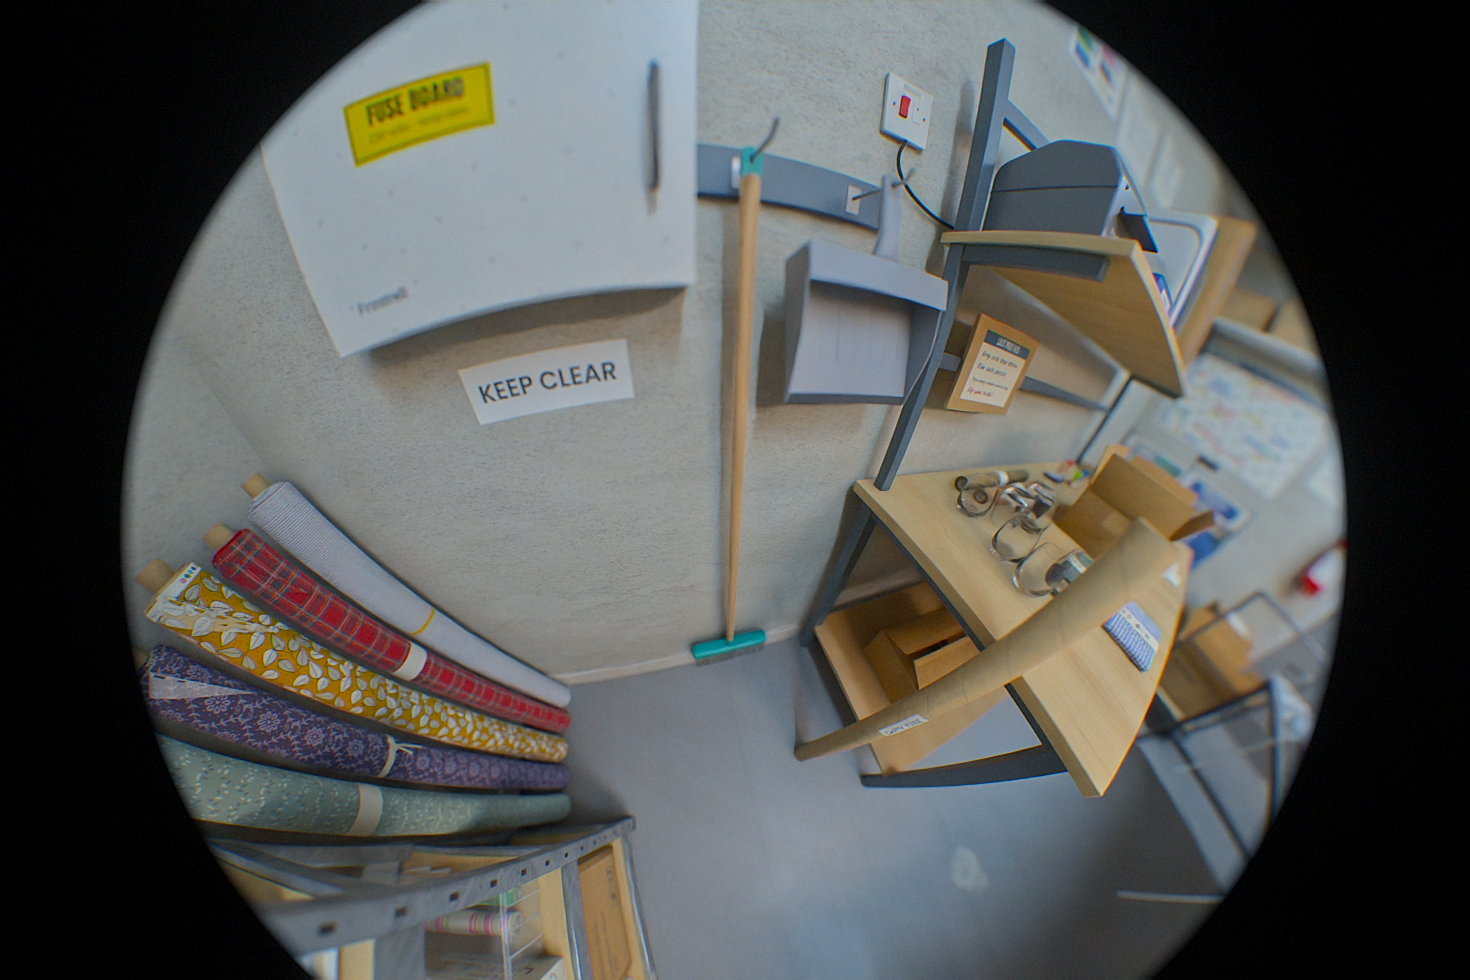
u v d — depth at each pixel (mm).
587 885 384
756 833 699
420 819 273
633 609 795
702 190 229
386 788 257
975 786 734
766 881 586
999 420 672
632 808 735
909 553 556
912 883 534
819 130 197
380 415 273
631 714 980
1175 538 293
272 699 142
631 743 900
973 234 248
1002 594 404
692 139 151
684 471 531
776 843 674
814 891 556
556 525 525
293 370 166
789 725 976
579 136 126
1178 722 479
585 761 830
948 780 444
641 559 662
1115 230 120
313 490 273
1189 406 706
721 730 959
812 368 361
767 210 268
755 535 716
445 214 129
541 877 300
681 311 342
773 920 496
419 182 100
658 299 322
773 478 604
